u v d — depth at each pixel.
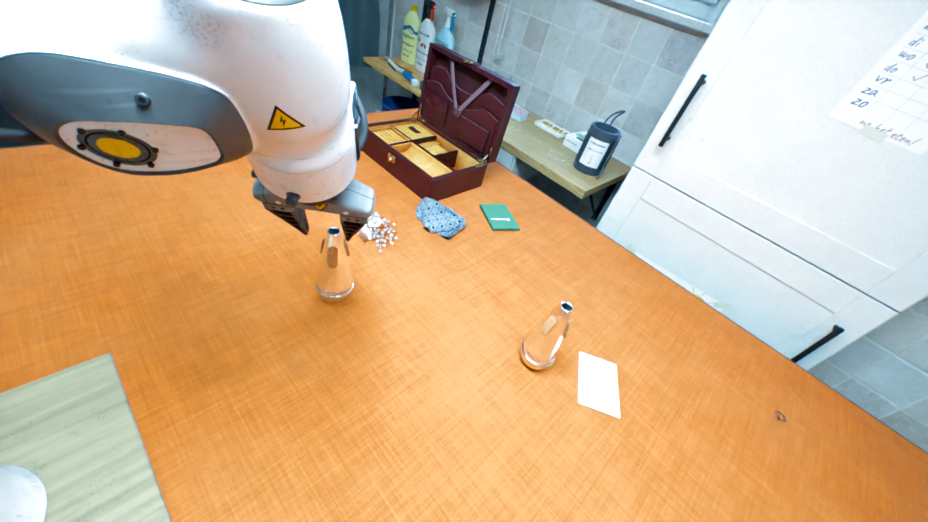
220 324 0.537
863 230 0.696
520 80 1.489
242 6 0.164
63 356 0.458
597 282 0.820
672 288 0.870
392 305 0.637
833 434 0.655
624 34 1.171
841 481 0.587
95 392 0.428
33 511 0.335
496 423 0.524
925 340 0.801
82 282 0.536
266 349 0.526
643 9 1.083
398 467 0.453
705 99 0.795
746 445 0.595
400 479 0.444
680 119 0.839
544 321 0.556
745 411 0.647
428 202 0.856
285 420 0.463
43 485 0.358
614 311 0.761
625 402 0.602
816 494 0.559
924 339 0.802
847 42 0.629
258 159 0.267
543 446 0.516
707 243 0.893
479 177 0.982
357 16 1.659
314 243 0.704
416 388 0.535
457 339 0.616
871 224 0.686
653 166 0.915
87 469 0.376
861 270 0.715
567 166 1.176
